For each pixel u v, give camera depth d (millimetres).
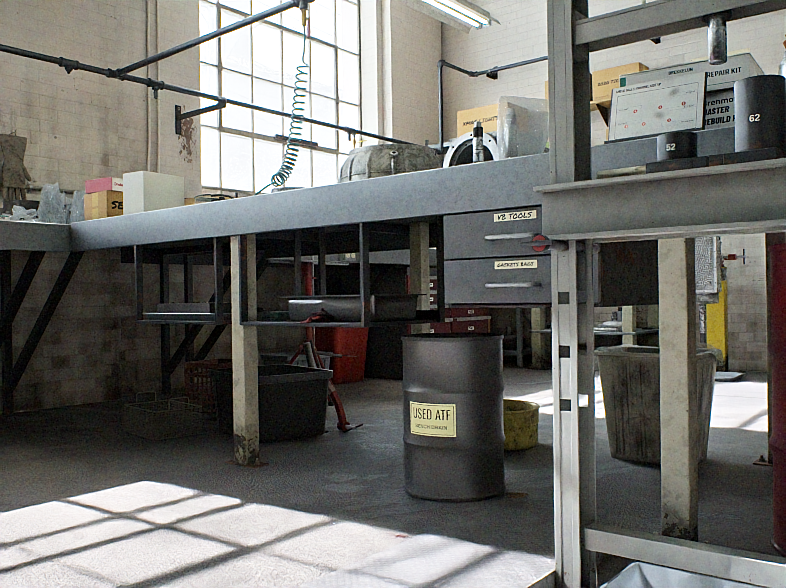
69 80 4165
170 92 4795
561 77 1395
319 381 3128
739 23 5370
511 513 1977
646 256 1970
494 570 1543
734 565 1230
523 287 1860
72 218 3991
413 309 2438
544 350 5778
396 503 2092
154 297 4691
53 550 1731
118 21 4512
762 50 5276
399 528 1865
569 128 1386
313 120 5112
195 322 2707
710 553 1254
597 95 5850
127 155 4553
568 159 1388
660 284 1669
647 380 2512
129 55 4568
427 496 2113
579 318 1456
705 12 1236
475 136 2308
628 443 2578
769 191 1164
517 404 3036
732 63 1653
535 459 2620
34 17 4013
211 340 4562
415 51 6656
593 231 1350
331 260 4523
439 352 2095
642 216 1293
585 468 1452
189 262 4717
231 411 3141
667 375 1662
